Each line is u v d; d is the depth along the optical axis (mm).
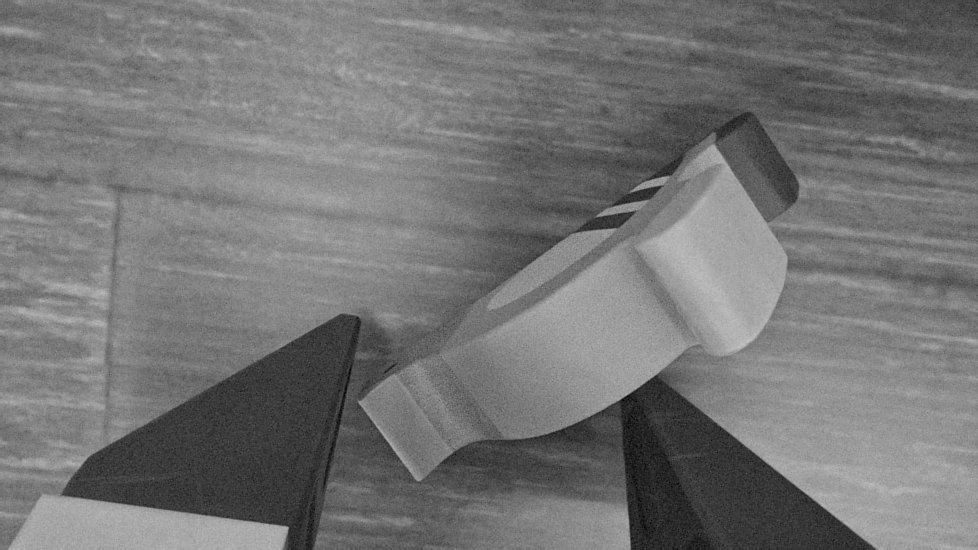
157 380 135
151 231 133
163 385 135
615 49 133
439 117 133
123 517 60
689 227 81
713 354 84
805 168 136
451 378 108
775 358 139
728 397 139
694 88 134
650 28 132
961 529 143
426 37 131
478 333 98
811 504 96
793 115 135
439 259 135
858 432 141
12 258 132
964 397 141
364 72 131
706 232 82
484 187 134
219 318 135
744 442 140
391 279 135
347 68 131
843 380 140
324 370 104
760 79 134
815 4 133
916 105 135
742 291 82
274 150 132
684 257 80
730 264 83
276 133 132
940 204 137
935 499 143
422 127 133
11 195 131
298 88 131
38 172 131
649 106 134
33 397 135
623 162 135
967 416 141
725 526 87
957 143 136
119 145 131
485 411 105
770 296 86
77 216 132
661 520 101
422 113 132
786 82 134
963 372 140
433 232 135
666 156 135
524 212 135
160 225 133
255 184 133
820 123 135
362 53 131
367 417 137
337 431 110
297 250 134
